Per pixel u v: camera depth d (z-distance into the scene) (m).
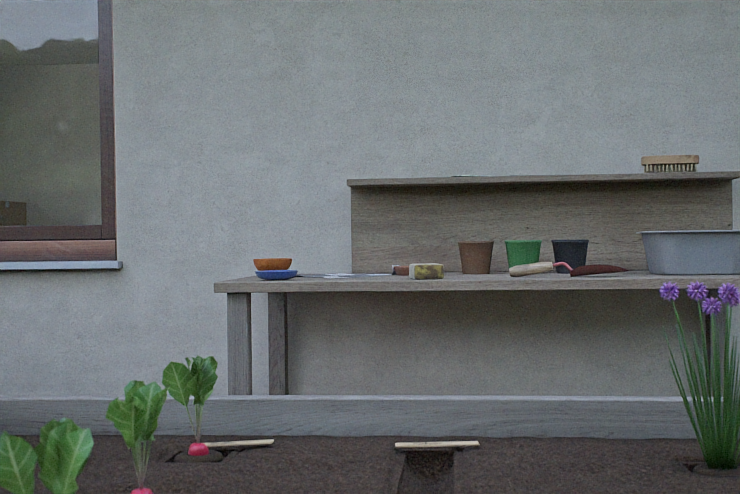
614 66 2.981
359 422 1.431
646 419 1.391
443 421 1.419
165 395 1.094
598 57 2.985
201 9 3.104
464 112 3.025
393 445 1.357
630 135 2.977
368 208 3.015
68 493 0.840
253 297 3.091
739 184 2.947
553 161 2.999
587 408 1.399
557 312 3.000
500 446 1.360
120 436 1.452
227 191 3.098
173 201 3.115
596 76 2.986
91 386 3.143
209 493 1.119
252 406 1.446
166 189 3.117
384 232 3.010
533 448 1.334
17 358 3.167
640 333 2.977
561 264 2.507
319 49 3.068
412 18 3.039
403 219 3.005
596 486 1.121
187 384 1.297
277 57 3.081
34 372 3.161
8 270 3.168
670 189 2.927
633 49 2.975
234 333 2.466
